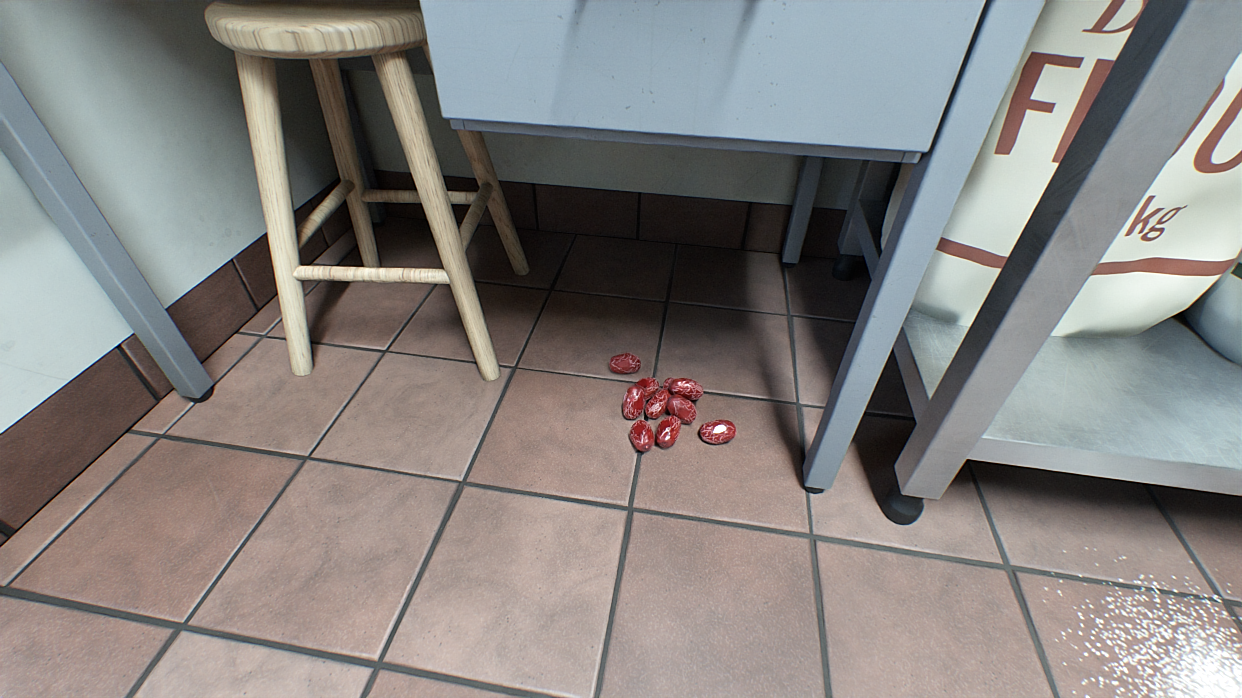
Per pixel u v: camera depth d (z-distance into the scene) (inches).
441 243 27.11
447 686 19.81
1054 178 15.68
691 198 40.52
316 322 35.43
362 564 23.22
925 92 14.44
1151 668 20.52
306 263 39.94
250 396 30.50
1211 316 24.56
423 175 25.35
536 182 41.76
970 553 23.95
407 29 22.33
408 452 27.69
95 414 26.73
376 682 19.88
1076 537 24.56
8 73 20.06
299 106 37.42
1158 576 23.26
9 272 22.70
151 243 28.43
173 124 28.84
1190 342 24.97
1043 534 24.65
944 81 14.21
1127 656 20.82
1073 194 14.80
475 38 15.45
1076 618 21.86
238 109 32.66
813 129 15.49
